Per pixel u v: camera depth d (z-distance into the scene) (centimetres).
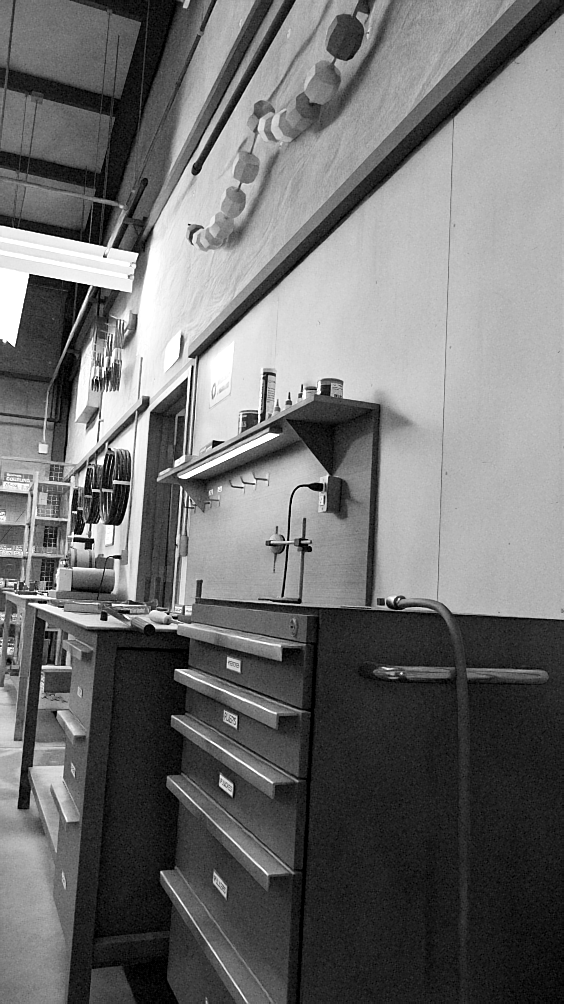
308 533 259.6
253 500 314.1
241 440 279.9
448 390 192.5
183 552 408.8
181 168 508.2
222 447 296.1
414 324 211.2
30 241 582.8
